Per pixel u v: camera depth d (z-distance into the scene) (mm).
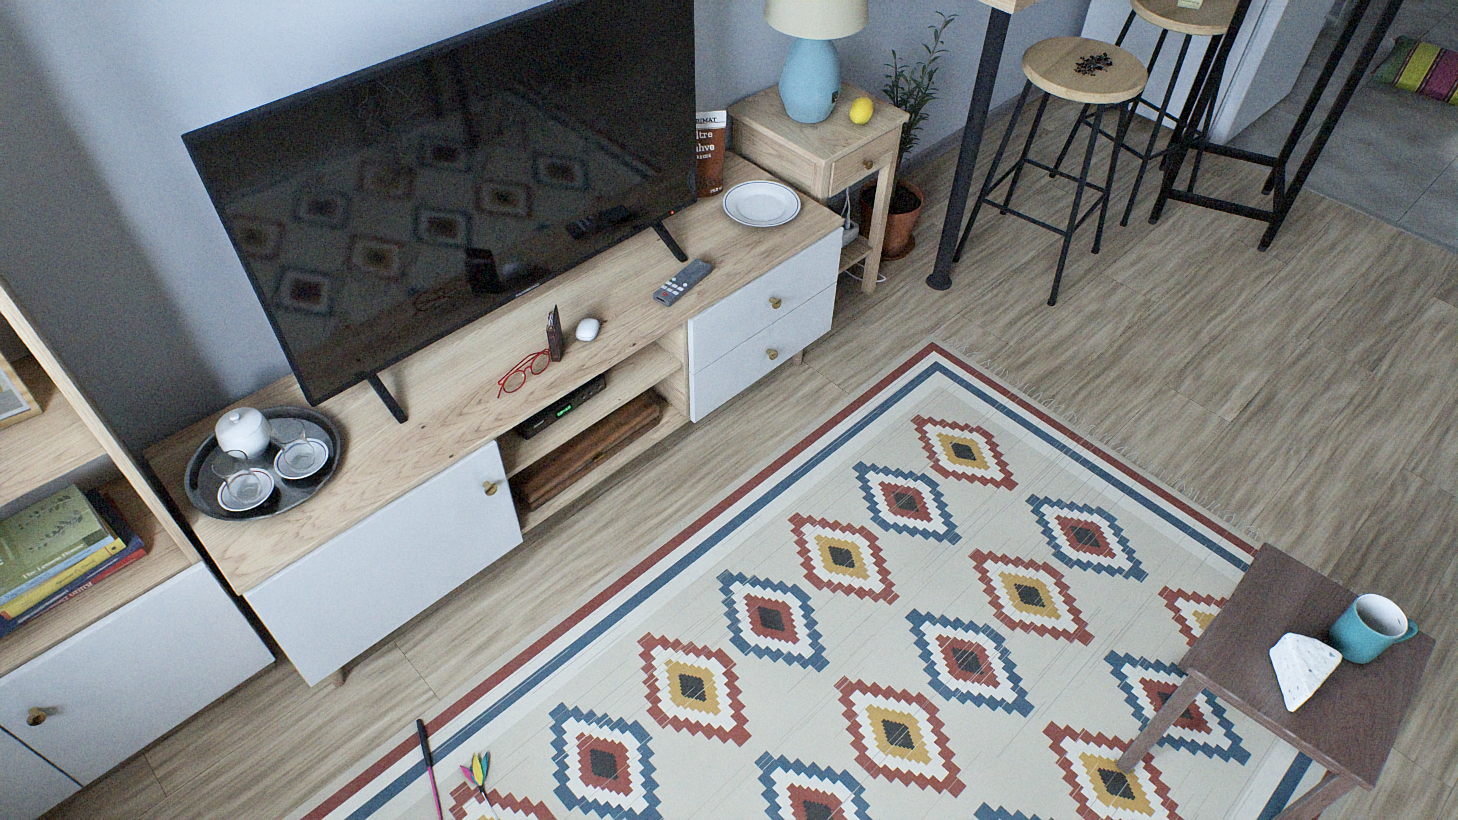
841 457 2363
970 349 2649
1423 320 2773
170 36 1406
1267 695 1485
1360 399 2543
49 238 1441
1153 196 3185
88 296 1532
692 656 1981
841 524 2222
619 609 2055
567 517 2227
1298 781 1820
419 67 1477
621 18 1708
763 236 2173
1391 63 3661
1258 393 2552
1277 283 2878
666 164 2014
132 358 1644
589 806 1766
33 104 1329
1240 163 3338
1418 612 2090
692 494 2281
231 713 1881
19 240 1413
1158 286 2857
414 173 1579
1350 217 3125
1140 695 1938
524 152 1721
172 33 1406
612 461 2144
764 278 2109
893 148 2427
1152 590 2112
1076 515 2252
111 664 1585
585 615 2043
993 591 2103
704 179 2228
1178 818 1769
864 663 1977
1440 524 2258
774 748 1849
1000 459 2368
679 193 2098
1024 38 3322
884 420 2451
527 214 1811
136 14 1359
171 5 1384
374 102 1456
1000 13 2203
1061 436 2425
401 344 1767
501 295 1882
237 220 1404
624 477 2313
